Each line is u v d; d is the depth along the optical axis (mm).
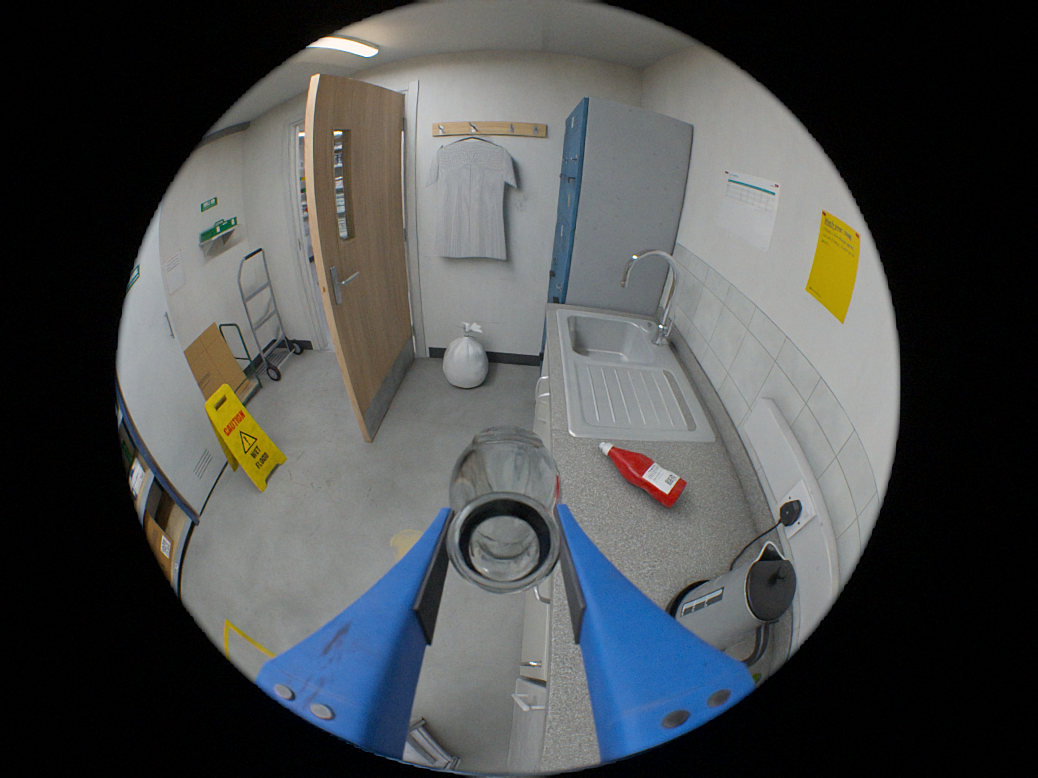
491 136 1497
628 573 498
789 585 241
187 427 1140
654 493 598
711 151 726
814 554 294
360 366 1623
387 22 473
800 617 236
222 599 820
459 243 1878
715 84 504
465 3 413
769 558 314
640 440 764
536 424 1600
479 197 1678
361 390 1661
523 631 990
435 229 1903
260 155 1404
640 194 1023
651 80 1001
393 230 1751
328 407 2039
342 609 1046
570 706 298
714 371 856
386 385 2013
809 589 260
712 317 872
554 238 1848
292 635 856
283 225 1834
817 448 400
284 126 1278
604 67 1102
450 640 1021
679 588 461
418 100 1326
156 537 620
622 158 941
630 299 1317
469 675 896
